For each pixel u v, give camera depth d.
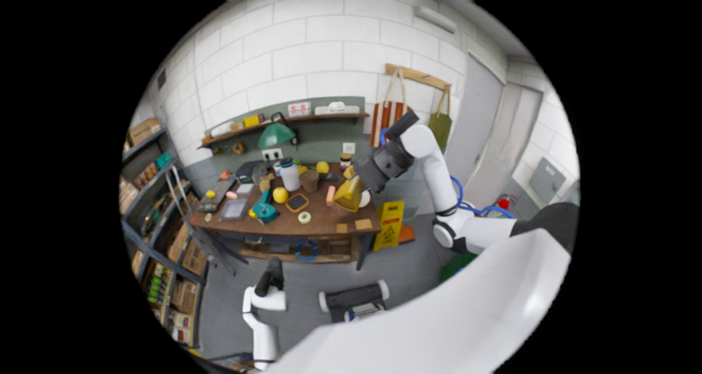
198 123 0.514
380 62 0.515
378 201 1.385
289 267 1.171
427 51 0.406
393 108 0.688
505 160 0.700
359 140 0.883
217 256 0.795
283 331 0.639
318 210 0.637
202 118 0.496
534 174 0.323
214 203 0.589
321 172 0.843
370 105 0.729
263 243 1.139
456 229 0.246
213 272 0.875
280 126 0.486
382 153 0.304
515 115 0.401
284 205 0.654
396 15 0.226
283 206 0.649
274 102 0.635
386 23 0.290
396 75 0.536
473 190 1.256
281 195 0.625
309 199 0.693
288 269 1.153
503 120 0.585
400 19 0.247
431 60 0.452
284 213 0.614
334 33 0.356
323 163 0.826
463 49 0.292
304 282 1.068
